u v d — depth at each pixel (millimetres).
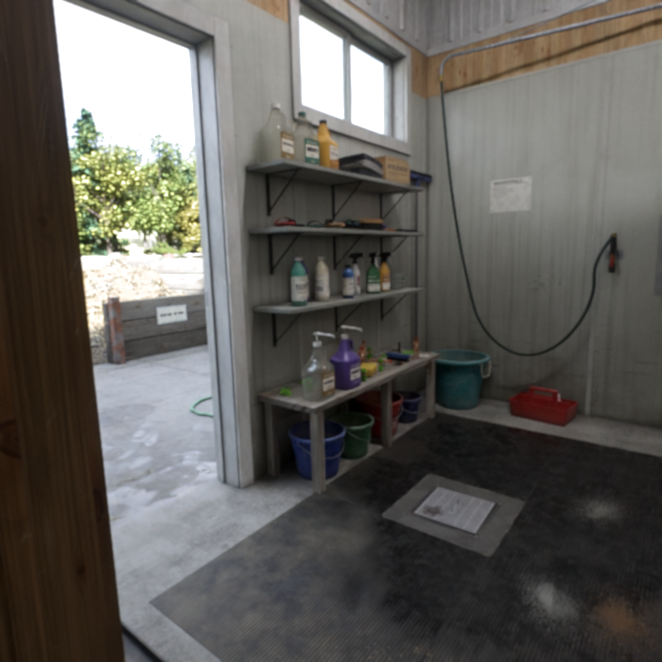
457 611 1557
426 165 3827
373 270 2993
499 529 2011
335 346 3005
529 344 3529
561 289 3339
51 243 470
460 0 3493
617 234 3083
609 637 1437
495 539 1942
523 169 3385
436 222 3855
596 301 3210
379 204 3299
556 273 3345
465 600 1605
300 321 2709
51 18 461
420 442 2949
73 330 494
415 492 2340
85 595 525
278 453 2556
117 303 5310
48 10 458
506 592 1637
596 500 2217
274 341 2544
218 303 2320
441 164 3760
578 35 3068
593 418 3288
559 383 3435
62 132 476
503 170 3471
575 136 3154
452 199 3477
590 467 2552
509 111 3389
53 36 463
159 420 3486
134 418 3545
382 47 3243
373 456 2764
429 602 1600
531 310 3486
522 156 3377
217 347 2374
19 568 458
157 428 3322
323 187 2788
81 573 520
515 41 3116
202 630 1506
